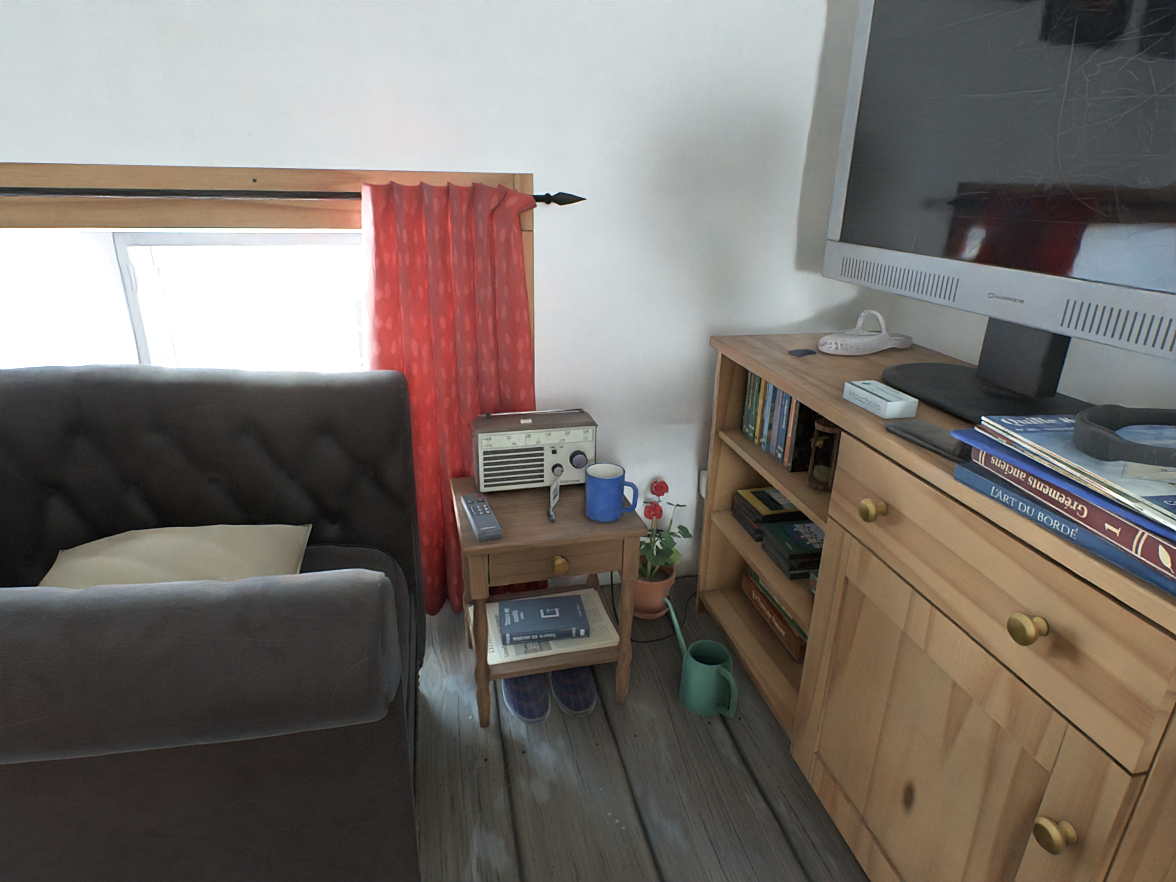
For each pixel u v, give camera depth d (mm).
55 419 1144
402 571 1256
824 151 1634
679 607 1840
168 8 1272
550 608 1554
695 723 1452
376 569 1191
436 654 1643
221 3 1286
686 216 1617
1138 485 656
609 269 1622
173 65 1304
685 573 1982
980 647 824
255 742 705
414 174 1440
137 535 1061
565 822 1226
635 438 1794
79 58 1270
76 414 1165
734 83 1535
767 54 1529
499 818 1230
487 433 1403
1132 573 648
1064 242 955
